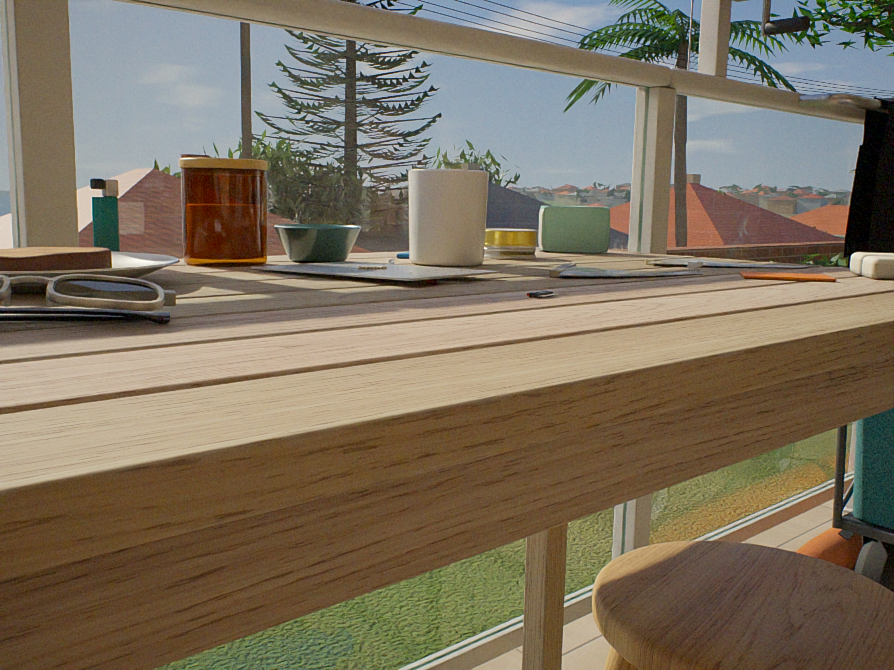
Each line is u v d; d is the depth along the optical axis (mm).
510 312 544
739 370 413
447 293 630
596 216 1146
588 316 520
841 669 683
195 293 597
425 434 283
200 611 289
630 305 580
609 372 351
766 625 757
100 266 641
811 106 1771
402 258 976
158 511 224
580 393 334
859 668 685
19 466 216
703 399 395
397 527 343
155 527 224
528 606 1298
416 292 632
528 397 315
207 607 291
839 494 1664
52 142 847
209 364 350
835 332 479
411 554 350
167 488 225
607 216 1146
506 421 308
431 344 409
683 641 722
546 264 937
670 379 374
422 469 285
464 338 429
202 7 933
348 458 263
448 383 324
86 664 266
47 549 207
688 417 475
